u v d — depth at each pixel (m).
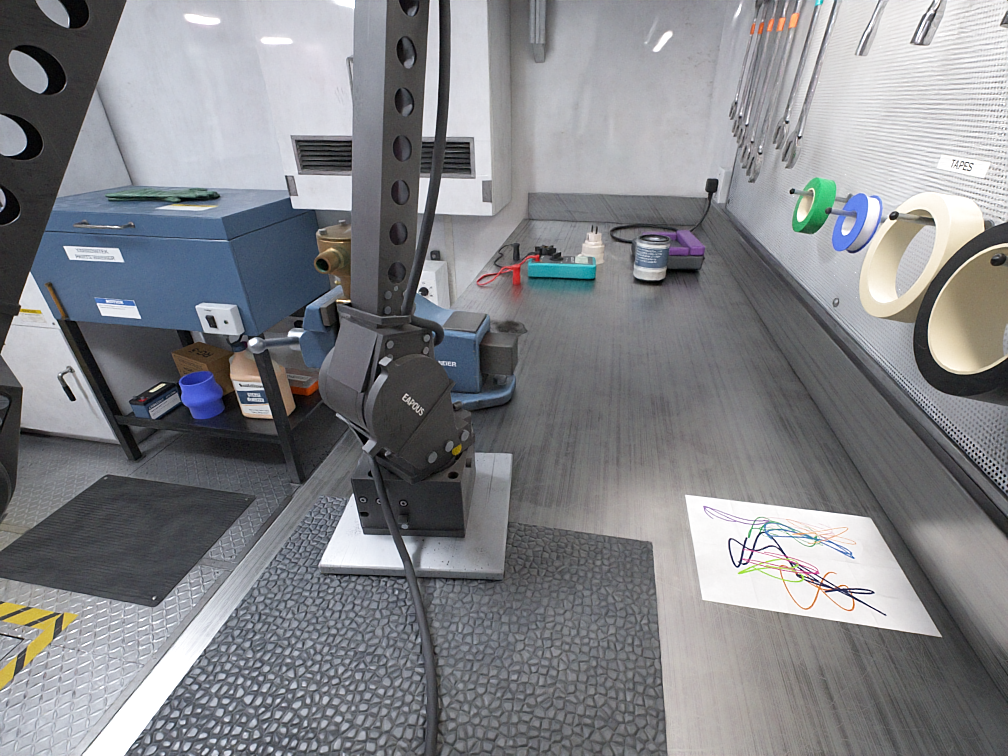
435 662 0.356
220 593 0.410
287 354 2.213
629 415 0.639
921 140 0.506
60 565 1.512
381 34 0.285
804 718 0.326
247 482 1.844
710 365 0.759
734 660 0.360
